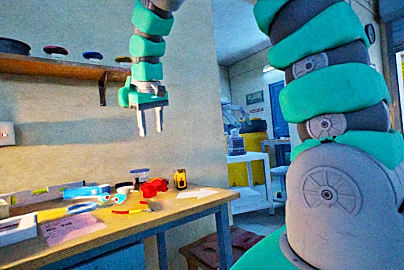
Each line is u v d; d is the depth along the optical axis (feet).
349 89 0.750
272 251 0.937
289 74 0.941
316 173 0.765
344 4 0.804
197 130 4.478
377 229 0.658
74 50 3.259
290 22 0.903
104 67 2.964
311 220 0.783
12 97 2.819
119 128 3.565
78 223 1.780
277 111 17.633
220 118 4.867
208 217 4.495
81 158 3.216
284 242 0.993
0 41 2.469
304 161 0.800
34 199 2.732
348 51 0.807
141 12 1.748
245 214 8.718
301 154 0.815
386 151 0.704
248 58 19.470
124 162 3.576
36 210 2.371
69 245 1.395
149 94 2.082
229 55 18.797
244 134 13.423
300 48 0.865
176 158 4.149
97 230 1.592
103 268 1.558
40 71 2.832
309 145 0.854
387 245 0.655
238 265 0.864
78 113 3.232
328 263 0.744
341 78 0.765
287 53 0.904
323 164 0.752
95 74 3.129
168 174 4.029
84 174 3.225
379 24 12.080
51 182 2.989
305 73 0.867
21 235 1.556
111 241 1.521
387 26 11.559
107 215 1.927
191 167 4.333
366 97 0.729
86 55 3.116
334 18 0.779
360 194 0.674
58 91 3.106
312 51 0.834
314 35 0.824
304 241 0.818
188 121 4.364
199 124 4.518
